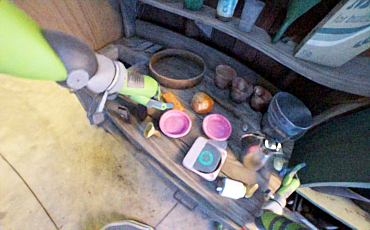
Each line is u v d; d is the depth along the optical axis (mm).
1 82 1717
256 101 646
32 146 1333
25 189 1140
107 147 1438
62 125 1495
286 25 386
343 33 343
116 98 665
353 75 365
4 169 1211
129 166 1374
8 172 1200
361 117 466
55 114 1558
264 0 477
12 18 121
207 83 765
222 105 676
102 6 796
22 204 1088
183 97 699
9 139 1352
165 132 569
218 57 731
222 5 434
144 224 1049
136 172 1355
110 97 623
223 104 670
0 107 1532
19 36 122
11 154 1279
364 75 364
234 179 535
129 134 588
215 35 741
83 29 790
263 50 416
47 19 677
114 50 889
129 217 1147
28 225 1027
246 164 548
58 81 165
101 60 219
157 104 363
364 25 331
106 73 212
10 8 127
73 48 154
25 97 1640
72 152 1359
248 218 461
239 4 556
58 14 691
